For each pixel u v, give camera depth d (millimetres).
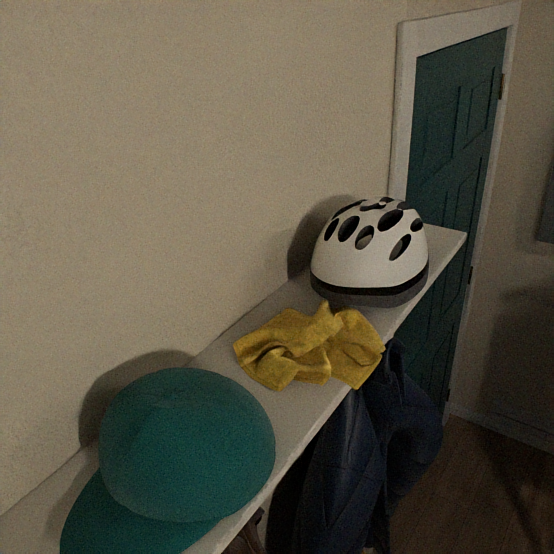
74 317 465
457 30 1086
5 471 443
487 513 2137
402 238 708
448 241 867
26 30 353
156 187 505
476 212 1838
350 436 818
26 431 452
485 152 1698
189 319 609
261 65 589
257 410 482
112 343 515
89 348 491
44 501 462
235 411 453
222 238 618
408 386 943
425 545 2035
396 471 1156
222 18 514
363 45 780
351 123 819
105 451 427
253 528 734
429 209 1349
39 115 381
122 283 503
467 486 2267
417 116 1062
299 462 1049
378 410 869
